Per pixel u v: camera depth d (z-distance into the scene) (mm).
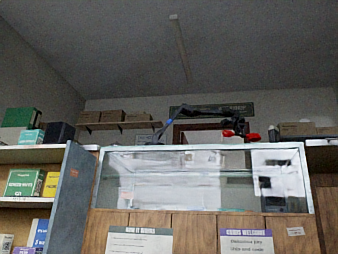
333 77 3563
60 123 1404
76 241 1263
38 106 3304
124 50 3235
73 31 2973
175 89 4012
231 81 3752
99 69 3620
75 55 3364
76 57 3400
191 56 3286
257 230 1227
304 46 3038
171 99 4149
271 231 1215
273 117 3723
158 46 3143
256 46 3072
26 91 3115
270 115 3743
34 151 1320
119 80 3850
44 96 3420
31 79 3203
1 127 2672
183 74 3645
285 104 3770
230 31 2873
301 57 3216
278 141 1526
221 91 4009
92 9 2676
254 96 3910
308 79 3629
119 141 4011
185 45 3107
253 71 3515
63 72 3723
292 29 2809
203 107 3970
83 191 1340
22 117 2676
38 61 3335
